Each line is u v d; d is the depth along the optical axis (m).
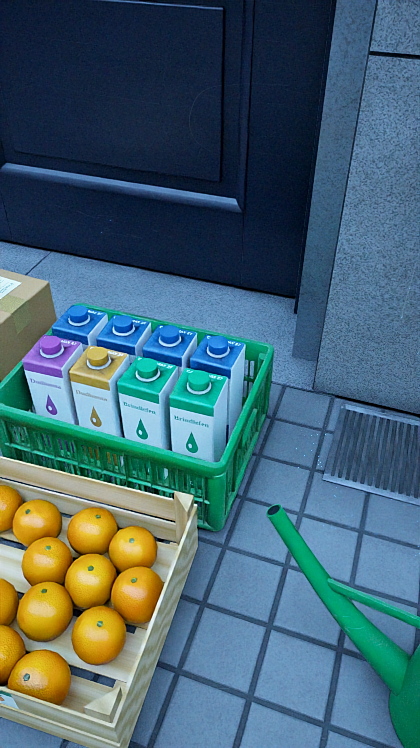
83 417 0.969
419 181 0.869
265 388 1.068
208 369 0.931
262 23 1.081
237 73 1.165
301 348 1.255
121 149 1.346
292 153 1.213
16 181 1.491
